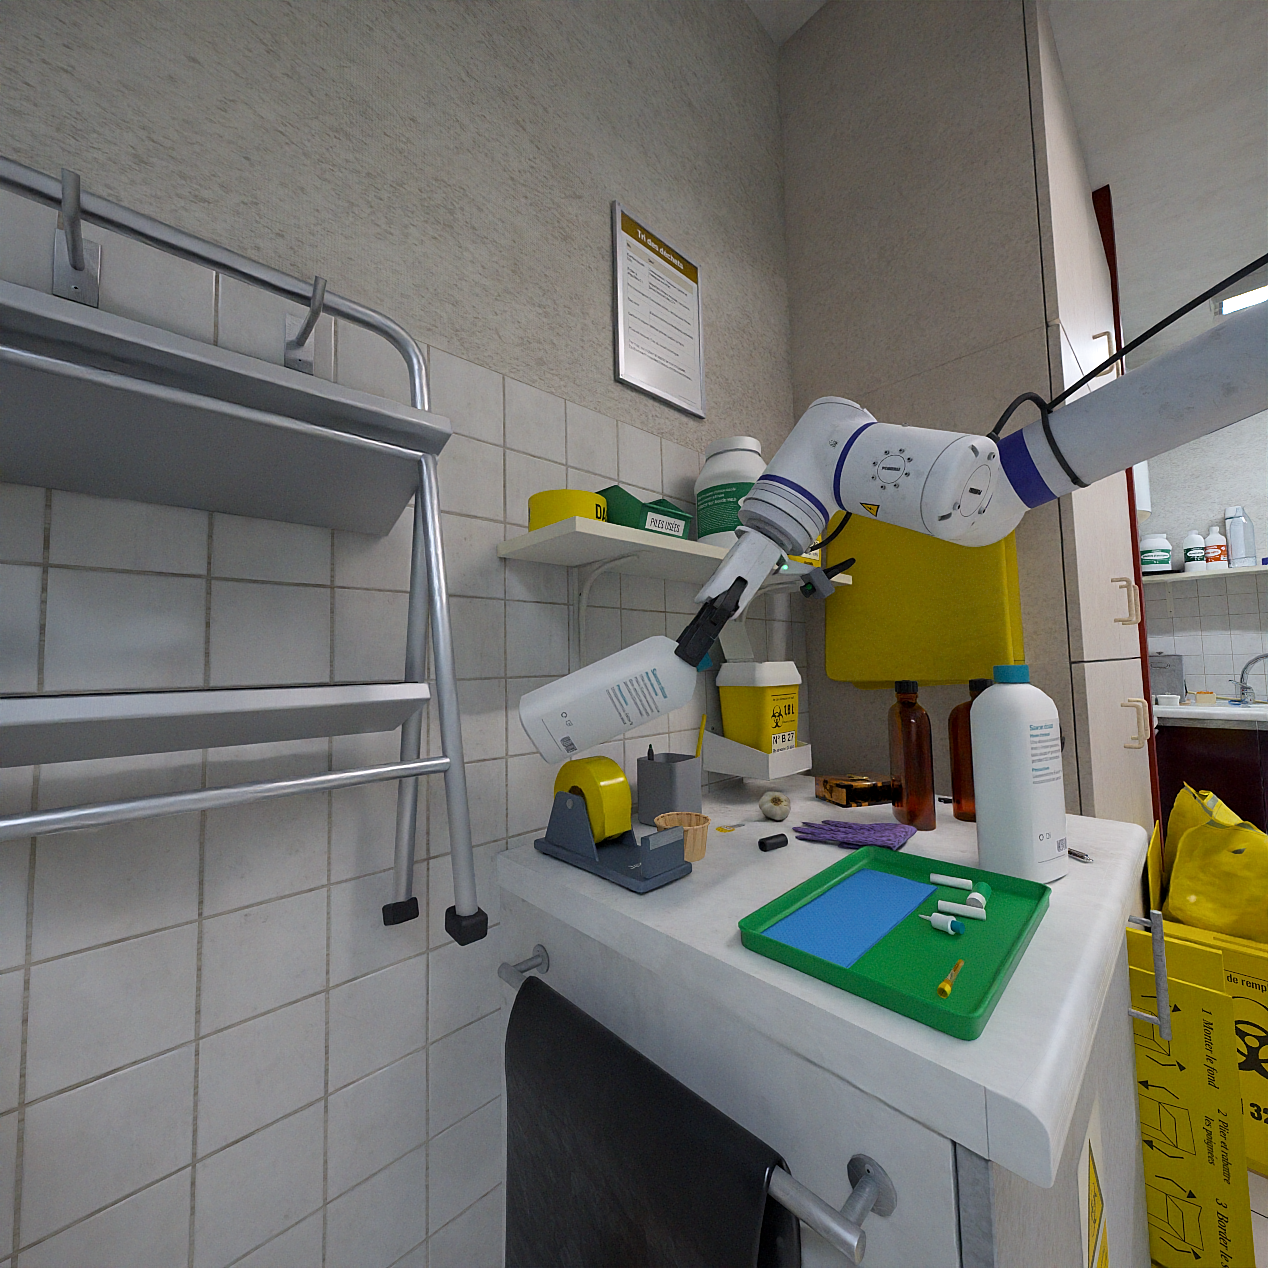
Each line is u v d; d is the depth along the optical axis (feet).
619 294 3.055
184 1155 1.601
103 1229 1.480
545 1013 1.742
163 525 1.653
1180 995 2.428
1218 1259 2.332
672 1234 1.262
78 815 0.983
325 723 1.678
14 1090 1.386
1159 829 5.578
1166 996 2.343
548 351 2.735
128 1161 1.520
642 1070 1.452
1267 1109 3.836
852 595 3.645
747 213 4.114
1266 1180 3.823
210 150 1.812
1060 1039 1.139
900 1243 1.124
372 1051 1.966
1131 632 5.146
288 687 1.507
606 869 2.004
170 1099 1.587
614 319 3.064
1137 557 5.753
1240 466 9.545
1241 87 5.017
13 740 1.198
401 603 2.133
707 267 3.717
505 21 2.674
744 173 4.119
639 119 3.322
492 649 2.393
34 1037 1.415
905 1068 1.114
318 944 1.869
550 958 2.058
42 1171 1.411
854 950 1.469
